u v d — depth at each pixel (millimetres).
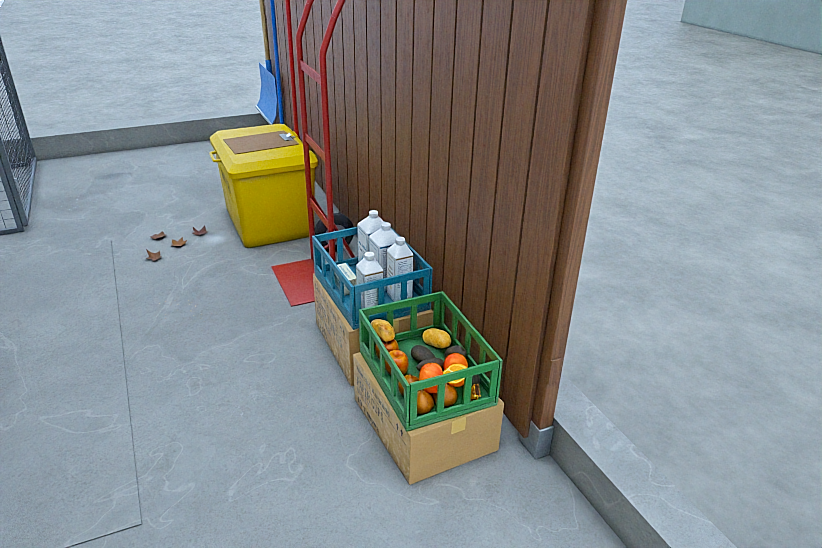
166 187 3798
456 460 1983
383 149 2665
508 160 1797
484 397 1917
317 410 2204
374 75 2595
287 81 3925
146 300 2768
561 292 1721
